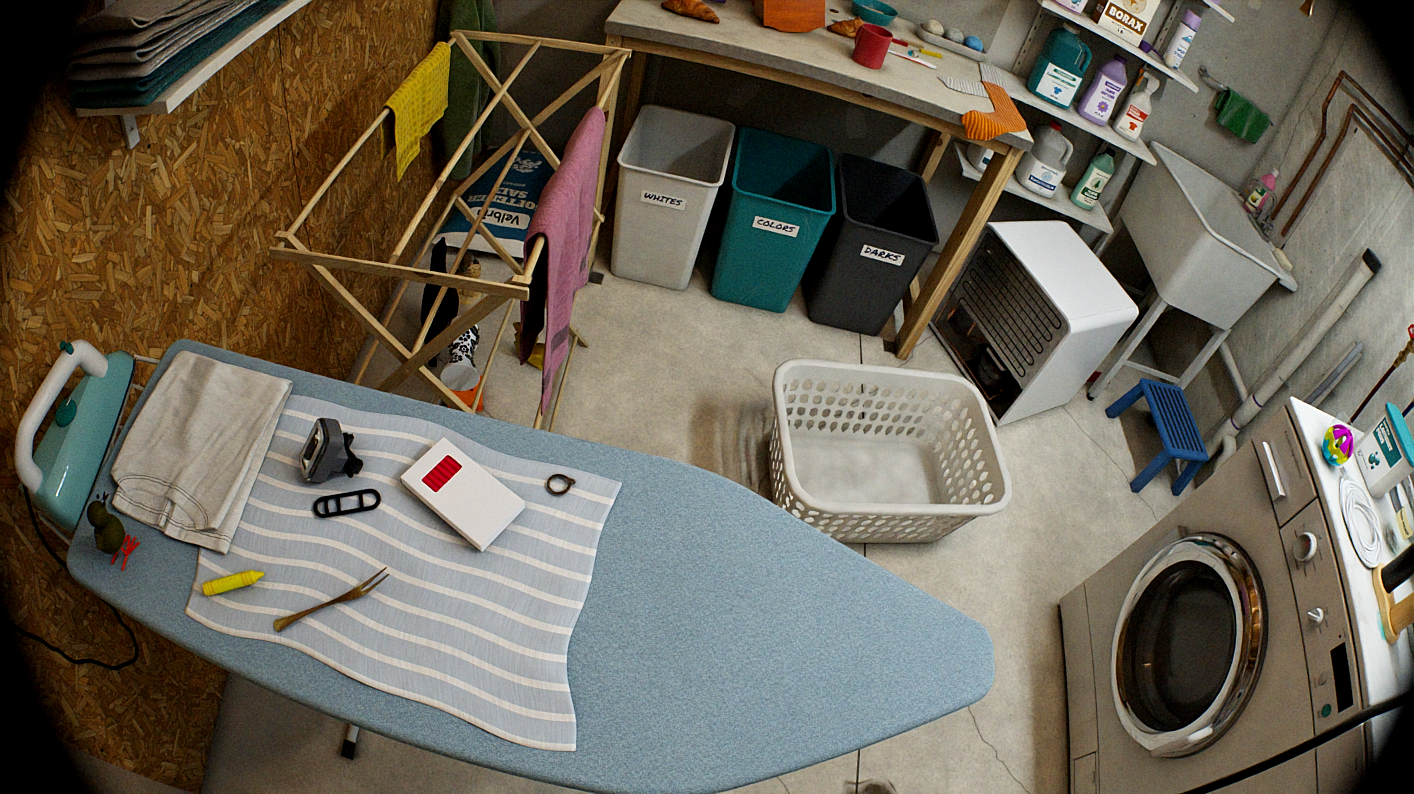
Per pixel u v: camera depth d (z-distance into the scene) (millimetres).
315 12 1027
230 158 935
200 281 946
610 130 1783
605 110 1669
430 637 596
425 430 732
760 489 1838
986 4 1845
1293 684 831
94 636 676
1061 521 1987
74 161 522
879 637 700
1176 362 2504
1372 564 786
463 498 679
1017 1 1810
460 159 1921
